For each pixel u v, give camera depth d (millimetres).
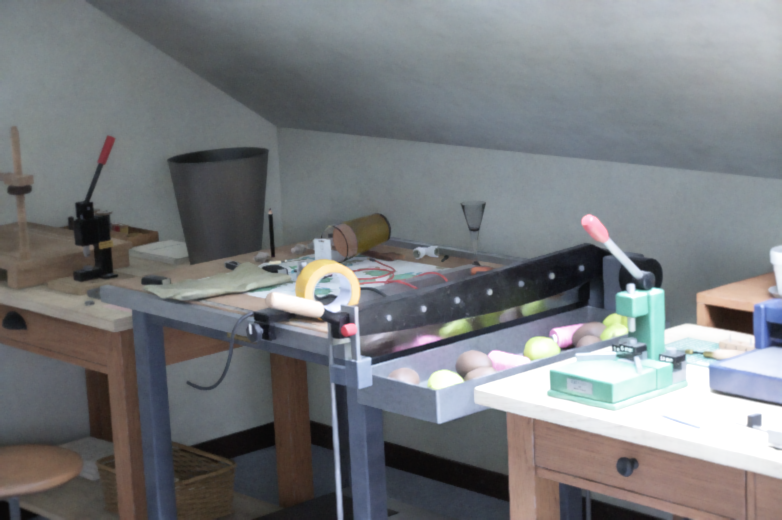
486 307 3752
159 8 5114
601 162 4873
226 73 5480
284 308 3403
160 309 3986
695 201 4665
